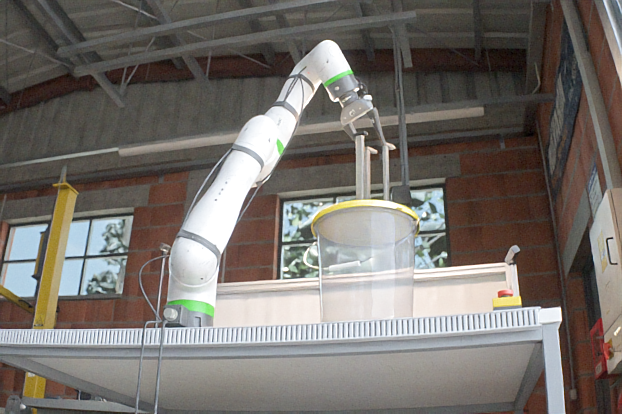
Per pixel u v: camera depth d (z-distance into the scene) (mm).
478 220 5453
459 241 5414
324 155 6085
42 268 3973
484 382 2027
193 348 1564
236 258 5875
